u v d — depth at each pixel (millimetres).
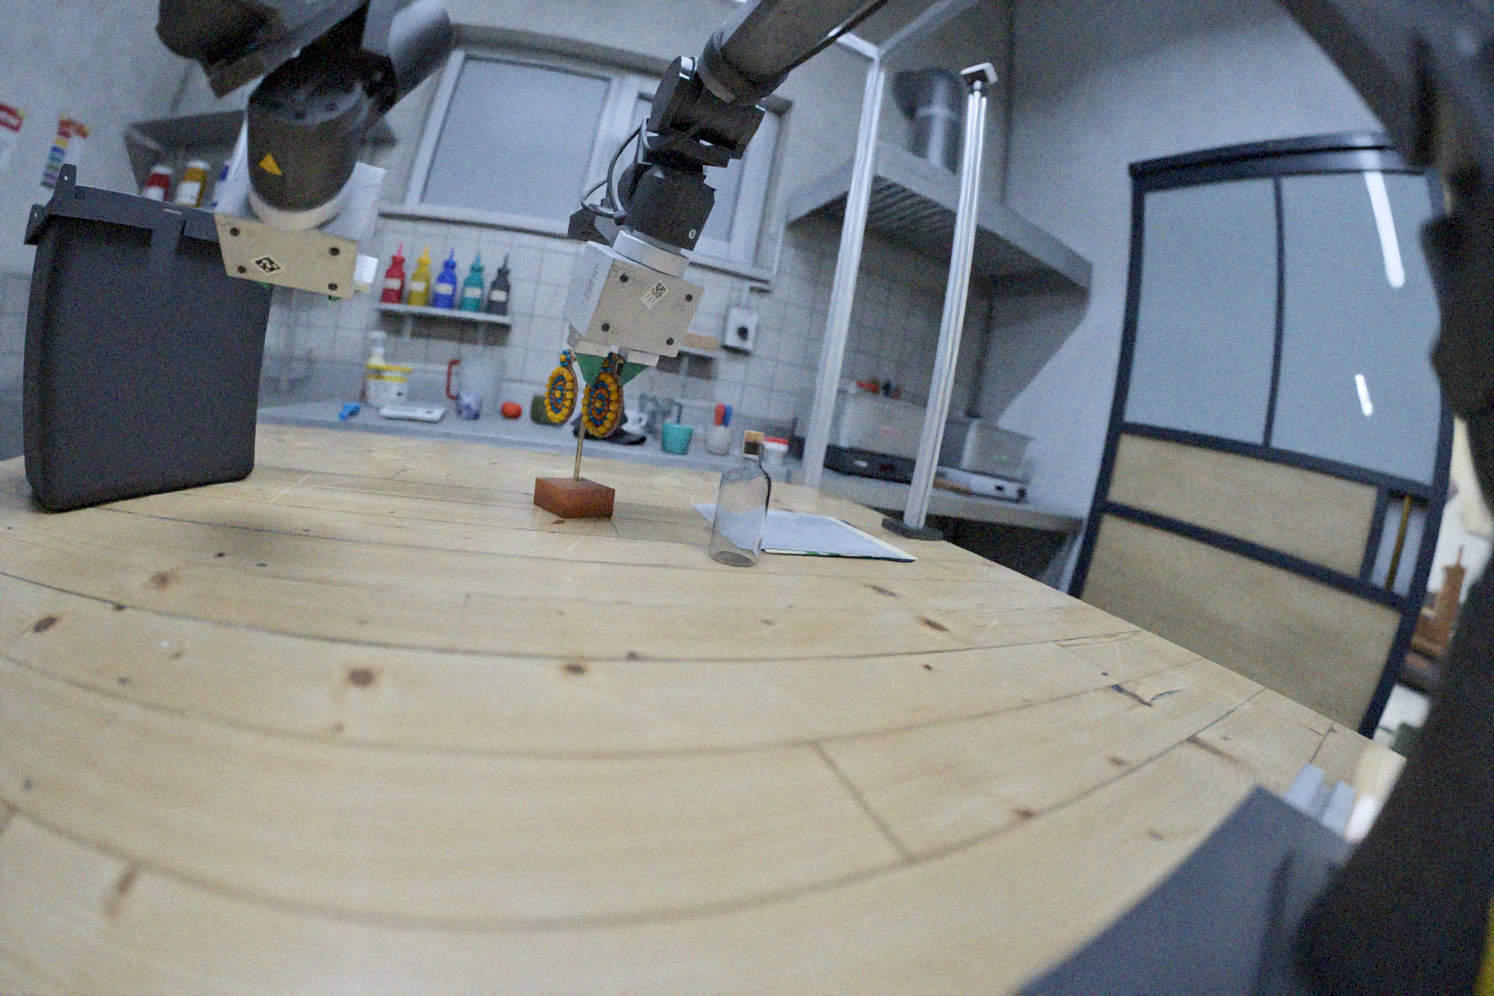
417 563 279
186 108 768
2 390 406
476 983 72
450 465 585
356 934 72
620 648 237
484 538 350
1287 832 84
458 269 1317
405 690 163
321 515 316
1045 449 1732
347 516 328
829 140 1604
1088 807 157
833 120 1589
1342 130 587
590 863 114
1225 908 65
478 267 1270
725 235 1698
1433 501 516
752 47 253
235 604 174
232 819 82
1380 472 654
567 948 88
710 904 109
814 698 223
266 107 120
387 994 62
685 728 184
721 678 227
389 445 647
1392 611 606
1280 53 669
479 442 886
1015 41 1717
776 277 1662
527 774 141
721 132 330
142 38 429
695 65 290
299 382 1197
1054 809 157
